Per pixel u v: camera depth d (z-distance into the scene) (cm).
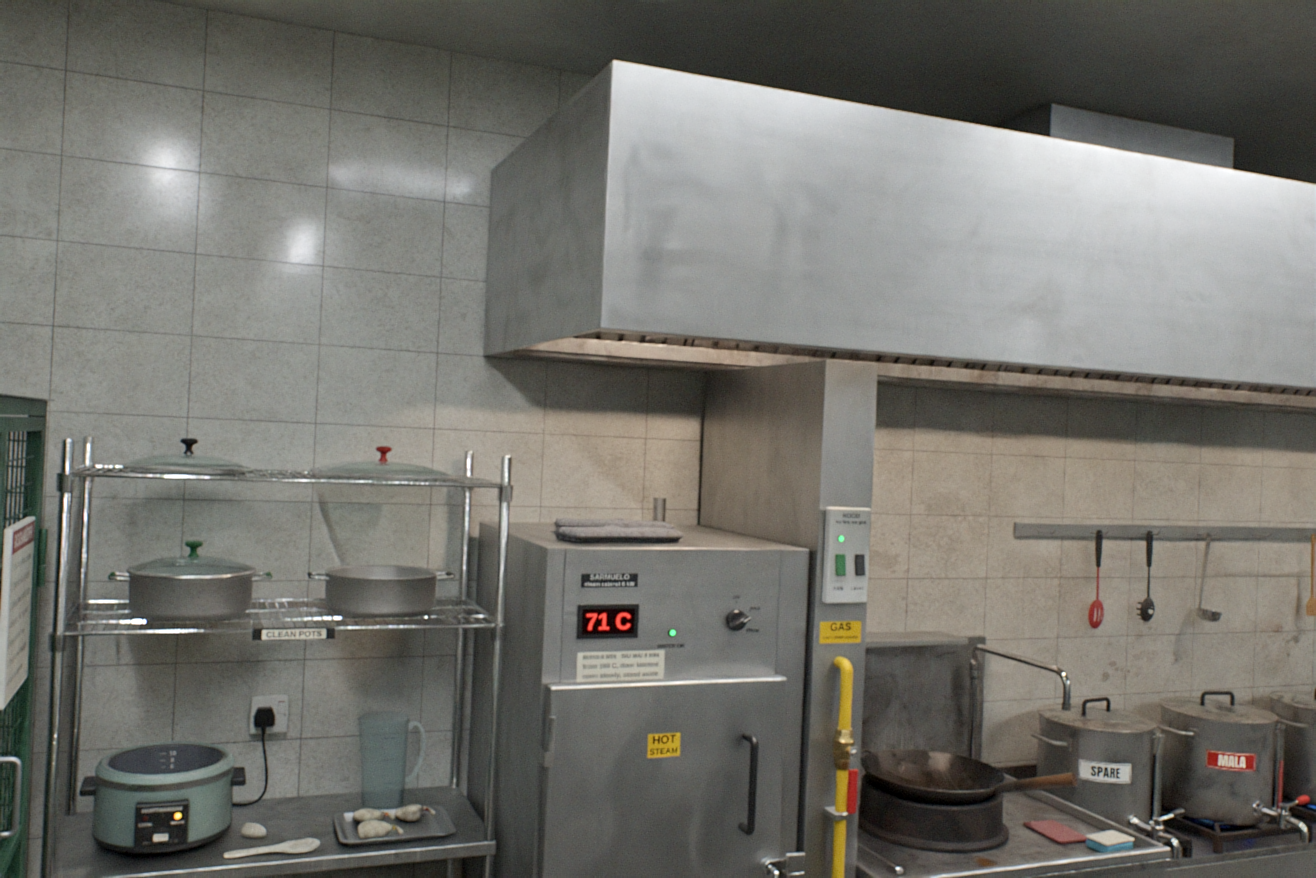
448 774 295.7
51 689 222.0
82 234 262.6
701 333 214.2
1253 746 346.6
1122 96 306.3
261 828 251.1
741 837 246.9
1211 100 306.3
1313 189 274.3
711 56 289.3
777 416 277.3
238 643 276.2
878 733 339.4
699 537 276.0
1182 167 258.6
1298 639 411.0
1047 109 315.8
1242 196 265.6
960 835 282.0
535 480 303.6
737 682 246.2
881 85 306.2
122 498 266.3
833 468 257.4
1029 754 366.1
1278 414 406.0
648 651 243.1
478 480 268.8
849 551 256.4
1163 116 322.3
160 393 269.1
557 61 298.6
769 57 288.1
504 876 254.9
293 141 279.7
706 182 214.3
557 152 239.1
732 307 216.6
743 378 296.1
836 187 224.8
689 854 242.3
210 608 241.0
